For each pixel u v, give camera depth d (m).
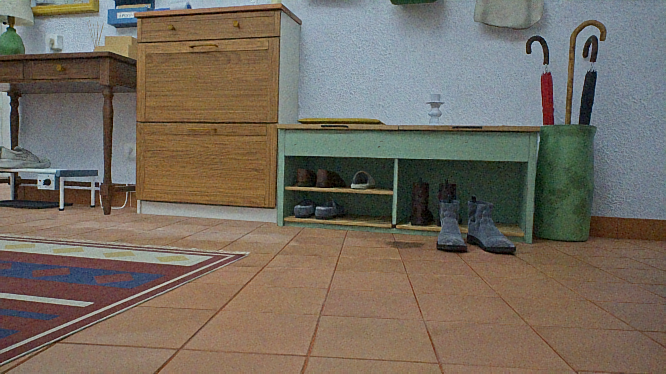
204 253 1.498
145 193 2.505
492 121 2.298
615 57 2.148
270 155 2.308
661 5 2.093
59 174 2.537
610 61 2.154
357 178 2.325
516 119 2.269
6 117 5.993
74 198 2.961
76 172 2.639
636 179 2.144
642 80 2.123
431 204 2.357
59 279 1.130
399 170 2.106
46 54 2.462
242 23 2.324
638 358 0.765
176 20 2.417
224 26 2.350
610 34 2.150
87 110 2.922
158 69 2.460
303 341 0.793
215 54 2.370
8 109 6.015
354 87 2.473
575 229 1.991
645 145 2.130
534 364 0.729
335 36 2.489
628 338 0.856
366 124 2.101
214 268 1.295
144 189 2.508
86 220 2.208
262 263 1.393
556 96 2.219
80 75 2.439
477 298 1.089
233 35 2.336
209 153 2.400
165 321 0.870
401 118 2.414
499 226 2.134
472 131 1.989
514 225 2.201
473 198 1.900
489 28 2.286
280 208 2.202
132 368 0.672
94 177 2.776
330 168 2.488
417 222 2.069
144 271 1.236
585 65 2.182
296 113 2.529
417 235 2.056
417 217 2.069
